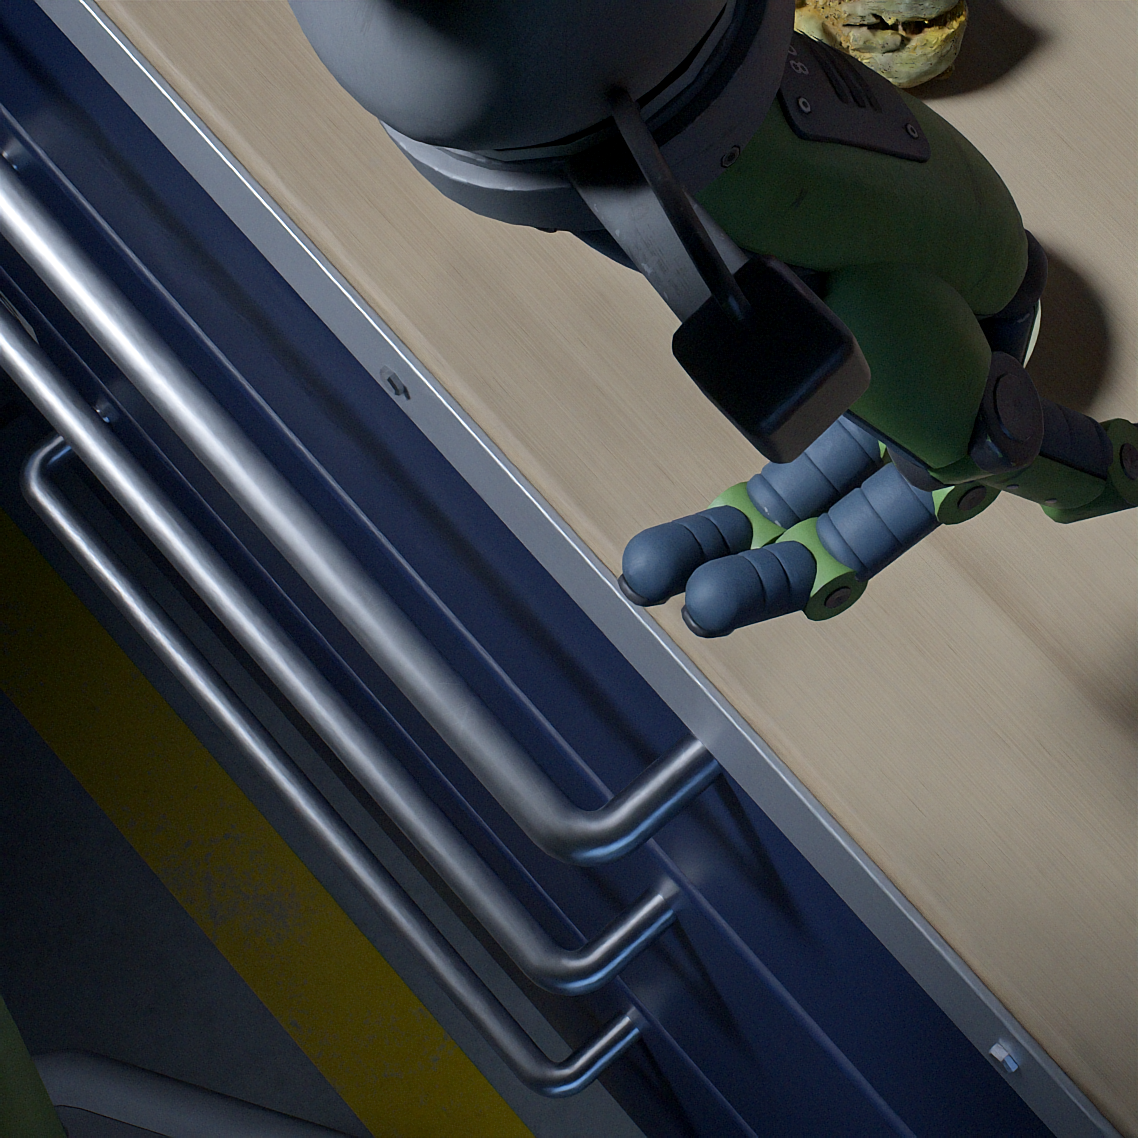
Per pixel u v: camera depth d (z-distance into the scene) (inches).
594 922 41.10
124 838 58.57
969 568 25.51
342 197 26.22
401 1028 57.70
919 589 25.38
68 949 57.59
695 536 21.53
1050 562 25.62
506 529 29.10
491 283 26.05
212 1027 57.32
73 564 60.65
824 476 21.91
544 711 33.79
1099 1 27.92
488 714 28.31
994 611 25.38
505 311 25.96
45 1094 19.27
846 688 24.96
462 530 30.84
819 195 17.60
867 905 25.26
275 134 26.39
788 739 24.73
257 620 36.34
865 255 18.14
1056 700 25.13
